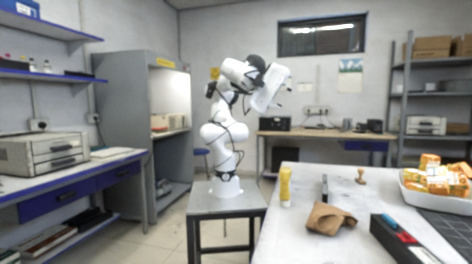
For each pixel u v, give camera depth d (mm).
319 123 3091
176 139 2809
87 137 1483
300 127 3119
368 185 1053
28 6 1394
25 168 1175
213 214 1023
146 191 2075
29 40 1593
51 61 1737
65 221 1764
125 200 2158
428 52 2364
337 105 2999
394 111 2826
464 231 672
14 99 1520
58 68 1788
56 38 1764
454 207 756
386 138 2314
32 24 1449
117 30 2344
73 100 1913
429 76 2680
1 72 1255
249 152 3424
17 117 1539
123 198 2161
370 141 2398
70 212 1916
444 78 2642
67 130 1871
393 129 2855
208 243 1825
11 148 1186
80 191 1355
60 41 1797
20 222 1071
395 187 1027
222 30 3297
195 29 3410
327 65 2970
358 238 646
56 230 1655
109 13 2242
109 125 2095
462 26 2536
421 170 1005
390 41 2743
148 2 2798
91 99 2077
